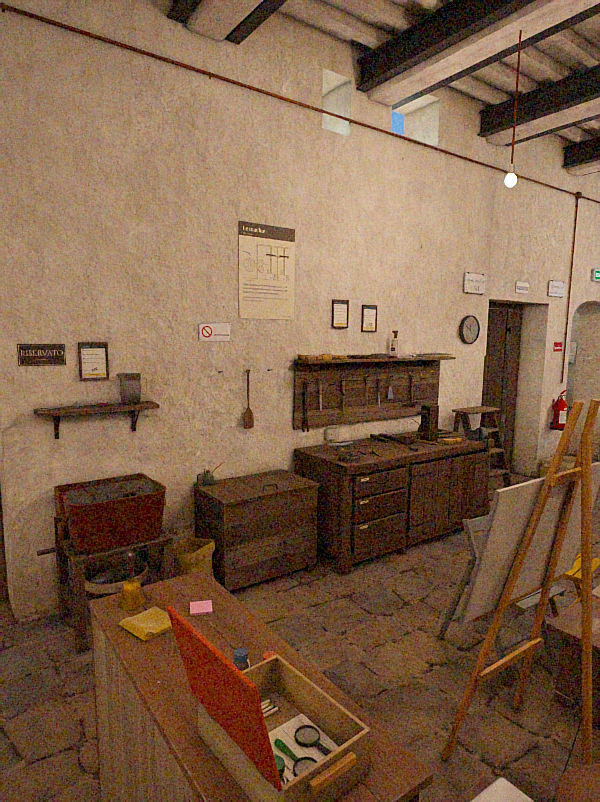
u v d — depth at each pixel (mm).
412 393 4972
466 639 3098
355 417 4628
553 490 1993
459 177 5079
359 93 4243
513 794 1066
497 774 2152
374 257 4560
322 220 4184
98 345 3280
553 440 6771
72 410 3074
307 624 3236
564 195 6205
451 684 2697
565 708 2534
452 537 4654
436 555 4272
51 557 3282
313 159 4062
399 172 4608
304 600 3525
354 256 4426
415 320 4965
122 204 3270
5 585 3454
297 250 4079
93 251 3204
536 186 5850
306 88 3944
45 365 3119
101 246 3228
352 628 3198
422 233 4874
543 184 5882
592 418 1930
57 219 3066
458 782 2106
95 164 3150
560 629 2419
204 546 3327
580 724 2341
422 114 4963
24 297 3015
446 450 4371
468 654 2958
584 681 1954
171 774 1236
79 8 2997
